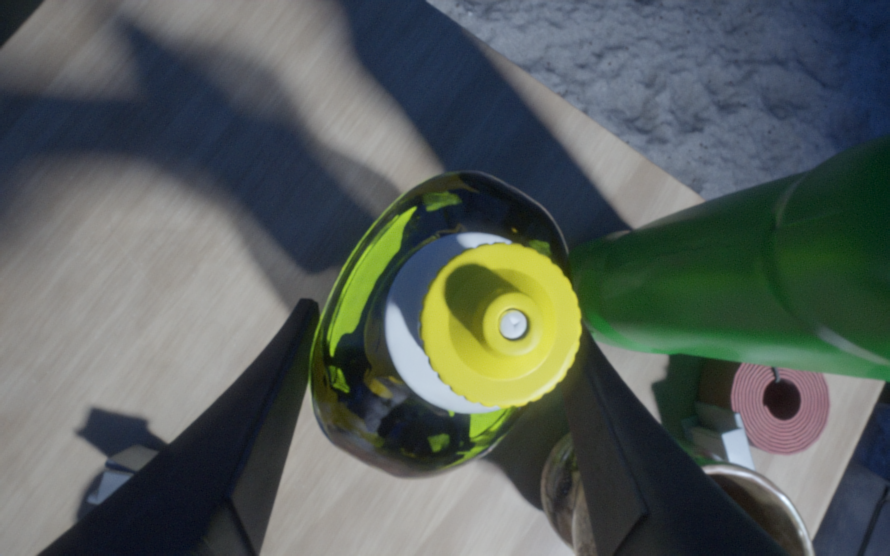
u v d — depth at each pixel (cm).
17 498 21.9
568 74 107.0
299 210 24.9
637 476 7.2
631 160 27.9
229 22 25.4
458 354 5.4
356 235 25.2
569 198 27.1
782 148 113.0
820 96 116.0
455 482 24.7
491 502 24.9
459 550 24.4
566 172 27.3
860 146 10.5
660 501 6.8
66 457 22.3
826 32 118.0
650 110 109.1
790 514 16.3
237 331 23.9
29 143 23.4
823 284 10.1
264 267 24.4
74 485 22.3
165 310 23.6
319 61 25.9
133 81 24.4
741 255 13.1
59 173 23.5
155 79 24.6
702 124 110.6
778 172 112.3
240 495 6.9
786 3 117.2
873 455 108.6
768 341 12.9
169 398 23.2
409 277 7.1
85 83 24.1
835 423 28.2
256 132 25.0
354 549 23.7
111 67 24.3
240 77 25.2
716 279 13.7
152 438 22.9
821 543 74.9
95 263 23.3
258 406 7.9
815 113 115.3
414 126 26.3
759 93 113.6
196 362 23.5
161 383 23.2
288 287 24.5
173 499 6.3
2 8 67.6
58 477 22.2
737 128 111.8
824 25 118.2
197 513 6.2
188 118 24.6
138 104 24.3
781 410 25.6
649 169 28.0
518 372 5.4
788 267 10.9
